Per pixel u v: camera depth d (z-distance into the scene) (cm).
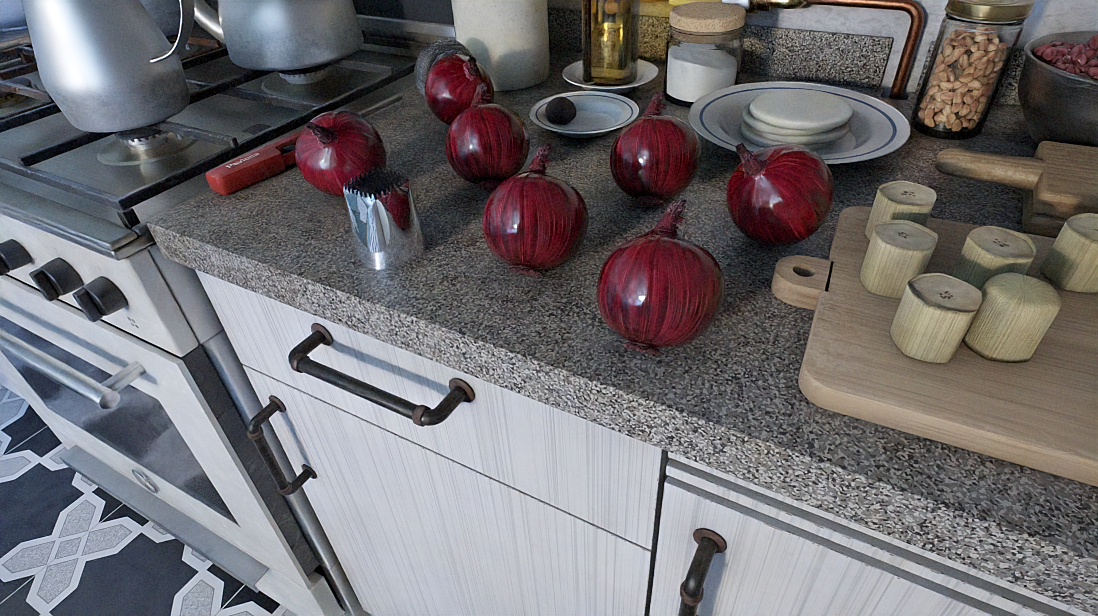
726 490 42.1
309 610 104.7
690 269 36.3
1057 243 41.4
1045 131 58.8
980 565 32.4
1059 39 63.4
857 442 34.7
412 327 45.9
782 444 34.8
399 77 85.9
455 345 44.5
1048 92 56.4
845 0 71.5
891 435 34.9
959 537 32.1
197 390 69.0
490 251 51.5
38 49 64.2
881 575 39.5
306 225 56.1
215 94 81.2
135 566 128.2
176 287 63.2
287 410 72.8
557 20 92.0
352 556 93.7
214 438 74.6
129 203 59.1
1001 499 31.5
